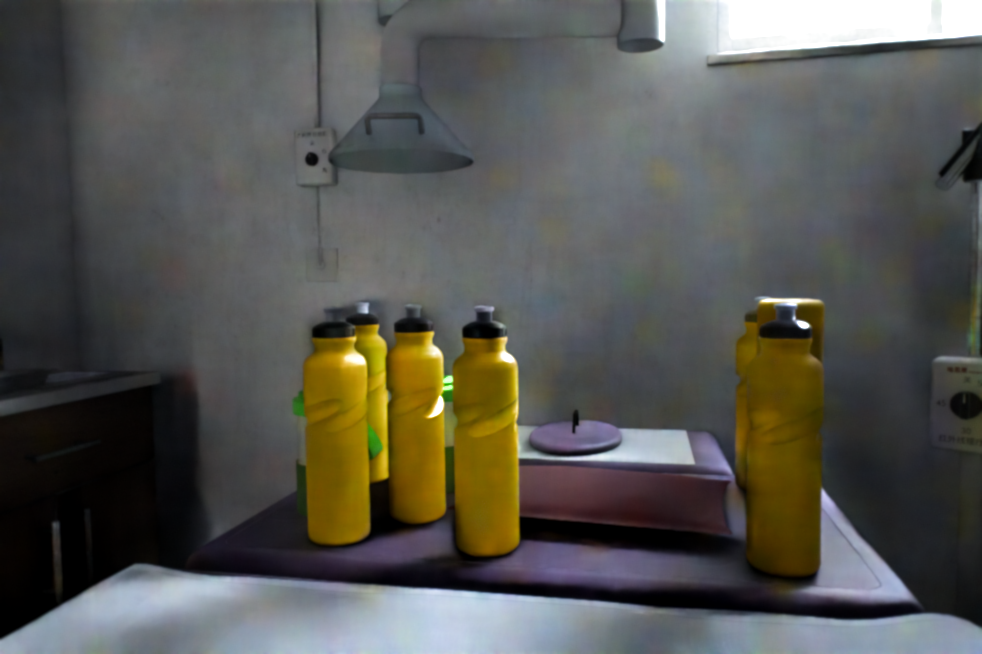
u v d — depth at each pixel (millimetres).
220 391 1931
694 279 1653
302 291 1861
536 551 707
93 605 579
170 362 1957
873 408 1591
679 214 1651
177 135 1908
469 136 1742
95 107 1955
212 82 1876
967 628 516
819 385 626
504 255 1743
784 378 621
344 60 1796
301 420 1886
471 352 692
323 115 1818
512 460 696
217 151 1886
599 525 780
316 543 732
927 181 1539
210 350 1929
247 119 1862
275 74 1838
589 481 817
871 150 1558
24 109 1842
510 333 1753
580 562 678
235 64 1859
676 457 1075
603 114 1672
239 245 1891
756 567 650
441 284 1781
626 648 510
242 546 732
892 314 1570
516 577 653
